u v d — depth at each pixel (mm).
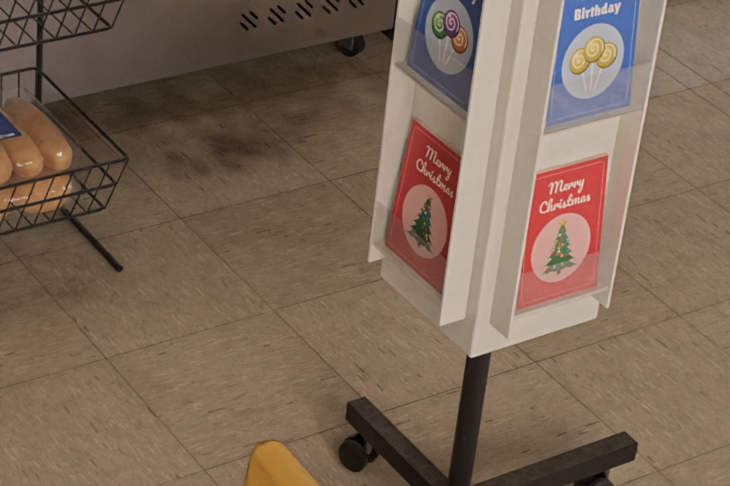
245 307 3422
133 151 3800
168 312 3390
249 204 3687
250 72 4090
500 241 2543
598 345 3426
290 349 3337
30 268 3458
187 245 3559
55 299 3391
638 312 3518
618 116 2550
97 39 3779
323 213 3685
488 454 3160
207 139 3860
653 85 4202
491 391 3294
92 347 3292
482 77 2419
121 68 3840
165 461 3075
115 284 3442
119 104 3937
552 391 3309
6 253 3488
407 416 3220
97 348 3291
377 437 3022
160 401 3193
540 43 2393
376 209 2661
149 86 4006
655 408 3297
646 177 3895
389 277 2735
